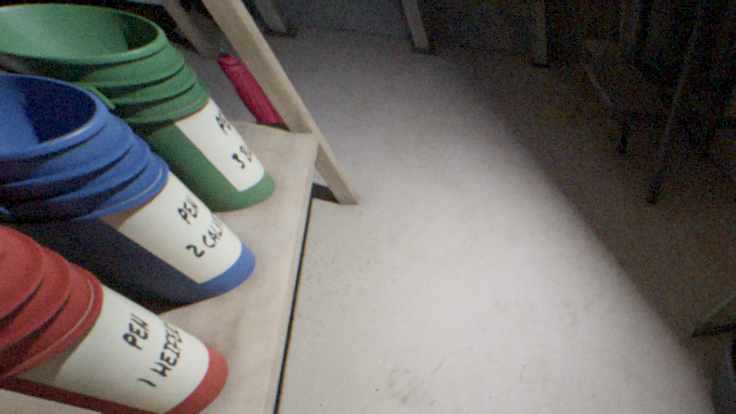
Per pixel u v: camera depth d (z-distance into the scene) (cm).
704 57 153.1
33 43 47.6
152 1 110.4
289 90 74.0
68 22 49.1
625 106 97.5
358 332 77.7
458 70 159.1
